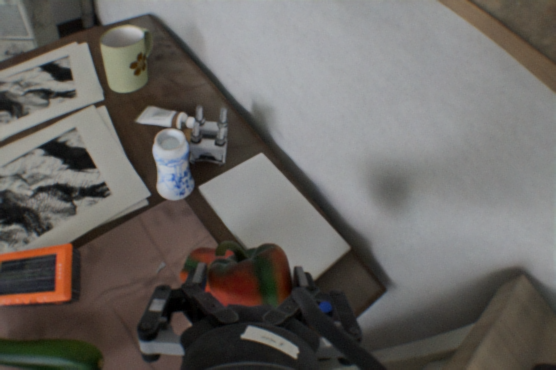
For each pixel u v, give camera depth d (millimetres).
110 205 500
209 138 581
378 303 594
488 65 257
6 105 575
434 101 331
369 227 526
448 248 399
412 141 383
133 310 417
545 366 201
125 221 493
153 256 470
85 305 404
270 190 568
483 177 315
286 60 514
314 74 476
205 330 176
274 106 604
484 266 355
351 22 373
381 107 401
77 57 700
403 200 438
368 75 394
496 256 334
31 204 467
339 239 537
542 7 184
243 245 507
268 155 624
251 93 652
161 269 460
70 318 387
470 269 377
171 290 217
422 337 517
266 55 552
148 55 744
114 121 605
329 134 511
